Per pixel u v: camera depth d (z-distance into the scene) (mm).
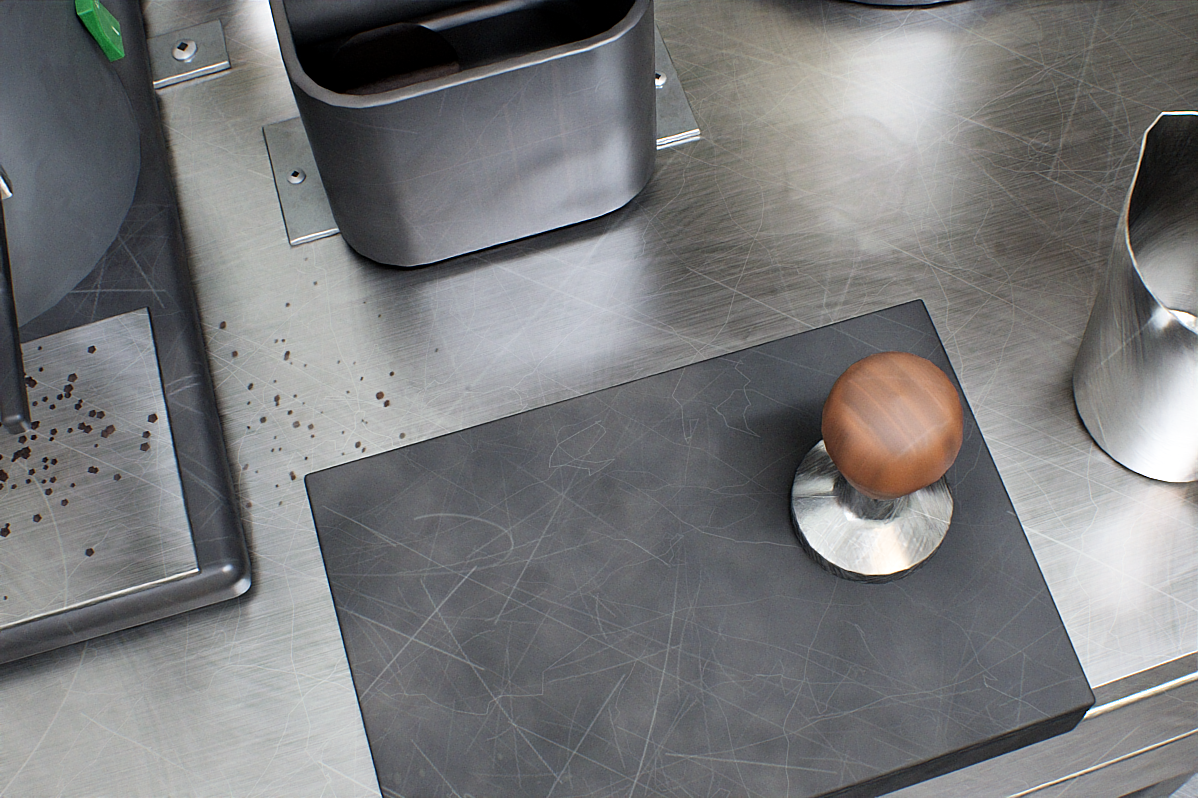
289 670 563
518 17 677
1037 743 598
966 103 662
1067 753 639
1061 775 683
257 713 556
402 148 558
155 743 552
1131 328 518
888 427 496
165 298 606
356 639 561
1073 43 675
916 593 563
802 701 547
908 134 656
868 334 609
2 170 526
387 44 658
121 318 598
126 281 610
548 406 599
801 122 660
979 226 635
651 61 581
